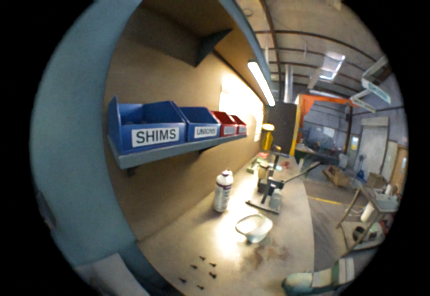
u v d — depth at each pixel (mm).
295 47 3147
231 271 243
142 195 310
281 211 570
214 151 658
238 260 291
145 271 295
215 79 516
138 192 296
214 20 236
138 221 293
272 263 258
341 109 4728
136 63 204
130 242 265
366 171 2228
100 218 178
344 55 1678
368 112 2101
